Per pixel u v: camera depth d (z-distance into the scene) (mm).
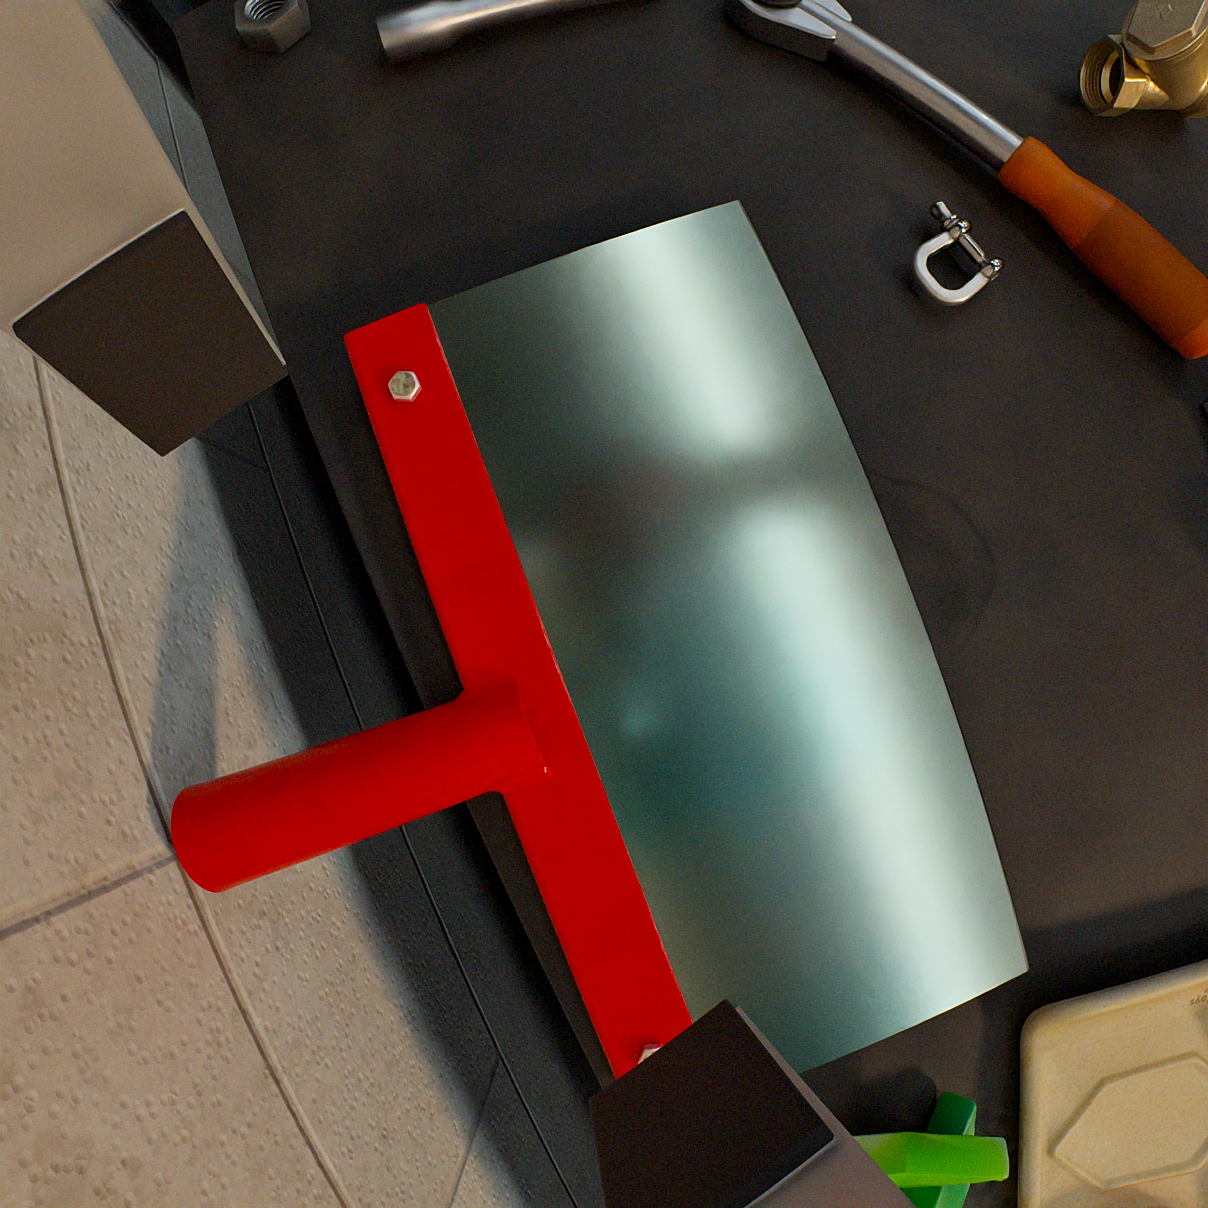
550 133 256
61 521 229
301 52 267
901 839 223
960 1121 213
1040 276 241
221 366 82
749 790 226
